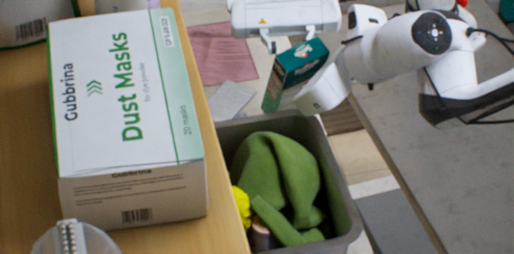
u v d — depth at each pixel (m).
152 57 0.980
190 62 1.081
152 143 0.896
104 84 0.953
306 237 1.810
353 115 3.572
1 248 0.899
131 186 0.885
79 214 0.894
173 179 0.889
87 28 1.014
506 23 3.926
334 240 1.709
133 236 0.910
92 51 0.988
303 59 1.879
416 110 2.478
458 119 1.744
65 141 0.899
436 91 1.745
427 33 1.681
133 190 0.888
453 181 2.308
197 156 0.885
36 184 0.955
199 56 2.344
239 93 2.248
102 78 0.959
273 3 2.030
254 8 2.023
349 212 1.753
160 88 0.949
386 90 2.530
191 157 0.884
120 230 0.915
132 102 0.935
